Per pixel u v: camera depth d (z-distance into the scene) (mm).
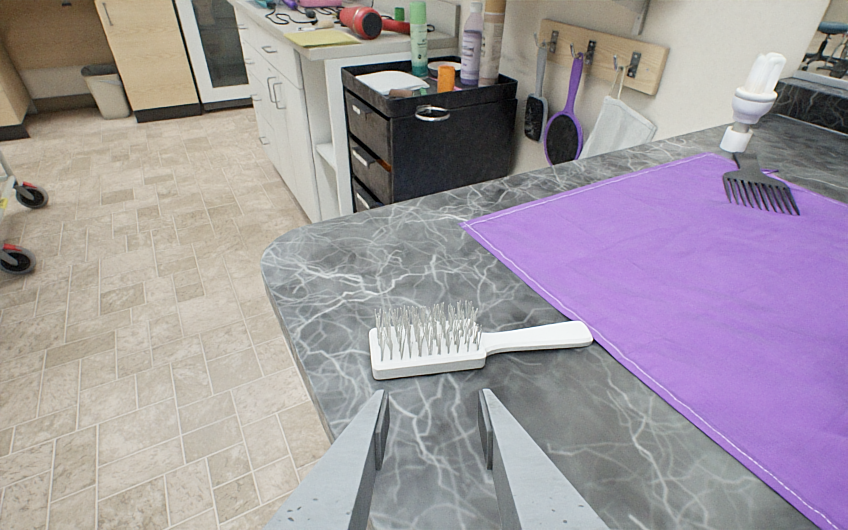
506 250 405
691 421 268
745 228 445
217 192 2456
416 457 247
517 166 1430
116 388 1426
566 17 1111
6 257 1792
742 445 257
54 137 2999
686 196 496
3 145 2877
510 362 302
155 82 3121
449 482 236
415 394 280
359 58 1393
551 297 355
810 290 370
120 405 1377
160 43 3021
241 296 1787
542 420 267
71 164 2684
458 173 1302
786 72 755
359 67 1341
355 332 321
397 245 408
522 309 344
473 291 360
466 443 254
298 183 2066
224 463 1239
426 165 1233
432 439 256
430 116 1159
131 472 1212
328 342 312
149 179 2557
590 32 1042
